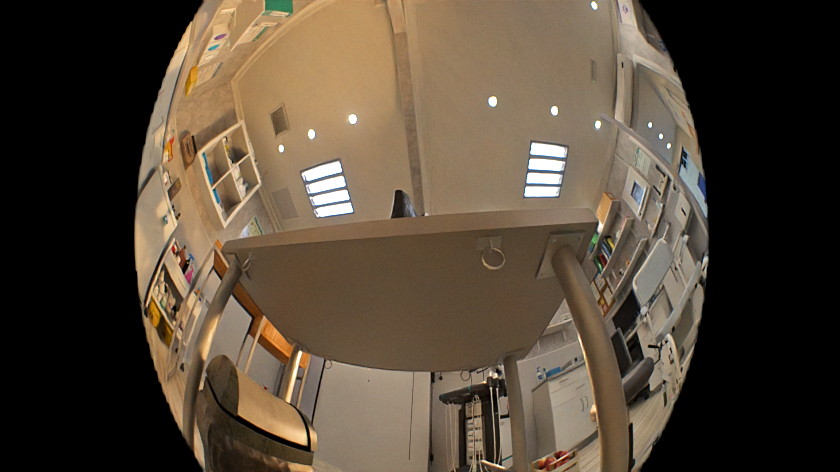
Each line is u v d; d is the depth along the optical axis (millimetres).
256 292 528
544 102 1422
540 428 1199
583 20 703
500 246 339
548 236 320
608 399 110
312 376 1960
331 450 1334
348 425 1597
